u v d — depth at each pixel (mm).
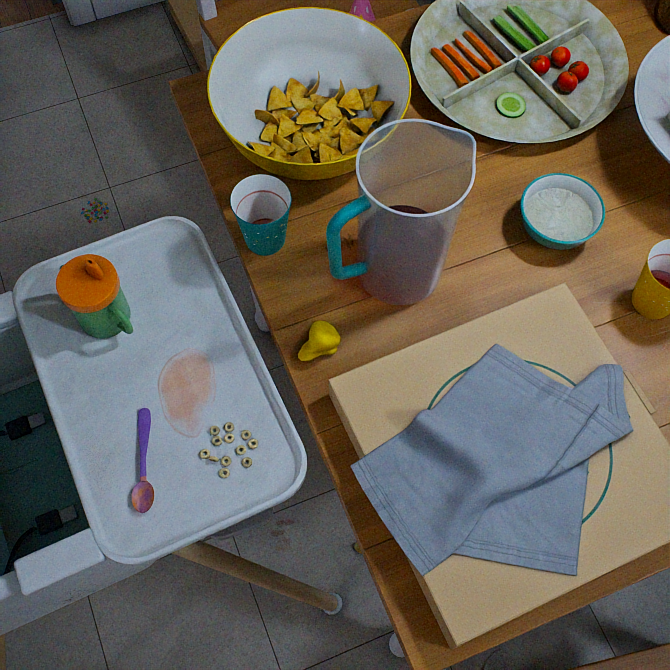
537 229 1116
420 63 1249
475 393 990
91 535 981
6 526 1145
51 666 1597
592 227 1117
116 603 1648
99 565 1030
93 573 1048
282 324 1080
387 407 984
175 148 2126
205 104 1234
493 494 914
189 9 2270
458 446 933
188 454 1037
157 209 2046
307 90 1228
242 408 1063
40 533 1131
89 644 1614
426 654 910
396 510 929
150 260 1155
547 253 1130
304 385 1044
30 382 1246
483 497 912
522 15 1305
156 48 2269
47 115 2167
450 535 911
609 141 1213
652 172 1190
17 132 2142
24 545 1134
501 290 1105
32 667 1596
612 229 1148
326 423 1023
